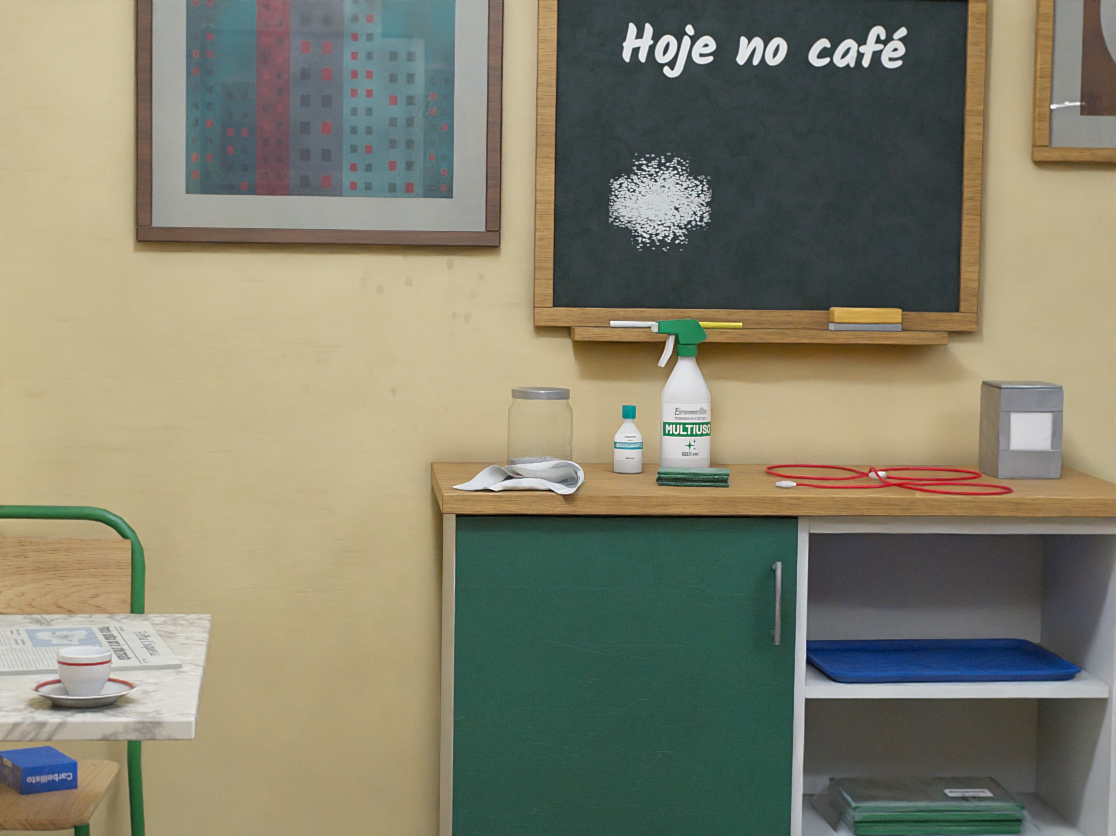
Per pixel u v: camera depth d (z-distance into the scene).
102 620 3.291
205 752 3.901
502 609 3.498
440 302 3.872
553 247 3.857
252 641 3.892
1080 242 3.956
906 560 3.957
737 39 3.863
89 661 2.714
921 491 3.575
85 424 3.838
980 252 3.942
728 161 3.879
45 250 3.809
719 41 3.861
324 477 3.879
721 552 3.520
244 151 3.811
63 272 3.815
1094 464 3.990
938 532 3.566
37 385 3.826
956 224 3.921
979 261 3.943
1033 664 3.774
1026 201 3.942
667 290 3.888
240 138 3.809
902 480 3.722
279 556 3.884
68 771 3.521
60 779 3.515
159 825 3.904
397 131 3.830
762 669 3.540
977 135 3.901
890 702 3.976
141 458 3.851
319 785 3.922
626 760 3.534
